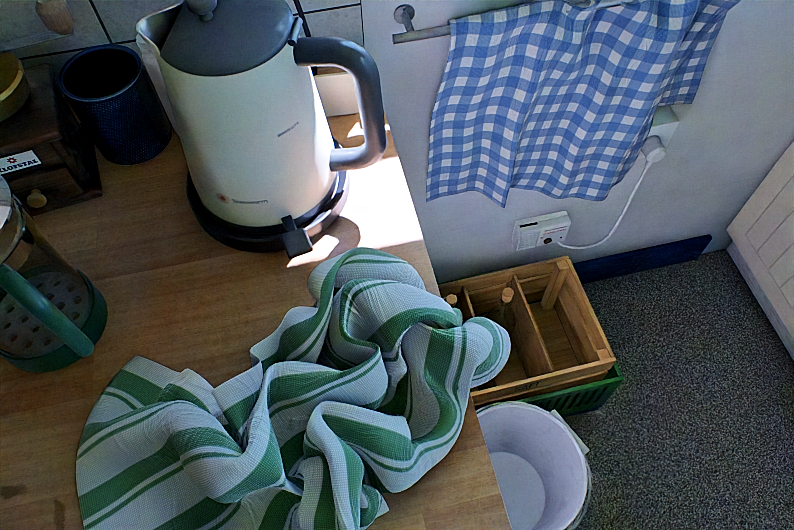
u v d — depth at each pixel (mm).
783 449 1366
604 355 1237
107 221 688
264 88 519
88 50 682
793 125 1228
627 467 1352
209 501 528
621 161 1040
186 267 655
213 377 591
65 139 658
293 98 548
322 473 495
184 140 581
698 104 1105
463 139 958
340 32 801
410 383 562
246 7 526
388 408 568
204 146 562
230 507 518
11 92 595
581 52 870
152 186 712
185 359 601
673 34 840
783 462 1351
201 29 512
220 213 640
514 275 1347
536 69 851
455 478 539
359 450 529
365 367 516
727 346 1493
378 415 511
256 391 542
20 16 689
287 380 525
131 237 676
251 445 464
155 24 546
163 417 528
